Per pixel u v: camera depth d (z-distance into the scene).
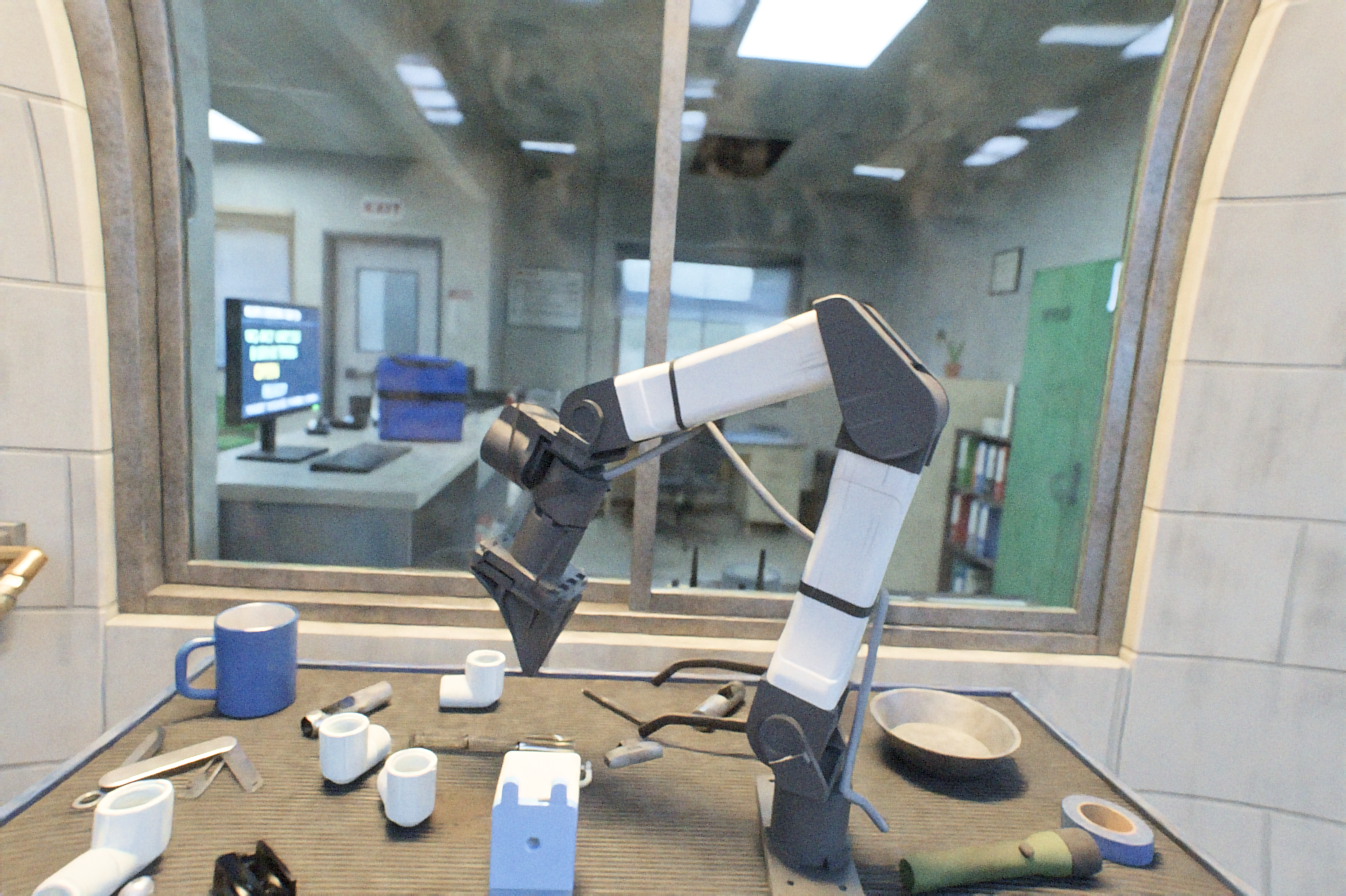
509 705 0.864
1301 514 1.065
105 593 1.007
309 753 0.743
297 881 0.574
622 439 0.641
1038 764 0.812
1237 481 1.055
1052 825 0.707
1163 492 1.052
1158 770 1.112
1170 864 0.675
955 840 0.673
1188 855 0.691
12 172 0.927
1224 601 1.079
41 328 0.951
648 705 0.885
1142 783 1.114
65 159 0.926
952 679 1.077
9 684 1.013
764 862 0.628
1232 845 1.131
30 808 0.661
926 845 0.664
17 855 0.613
